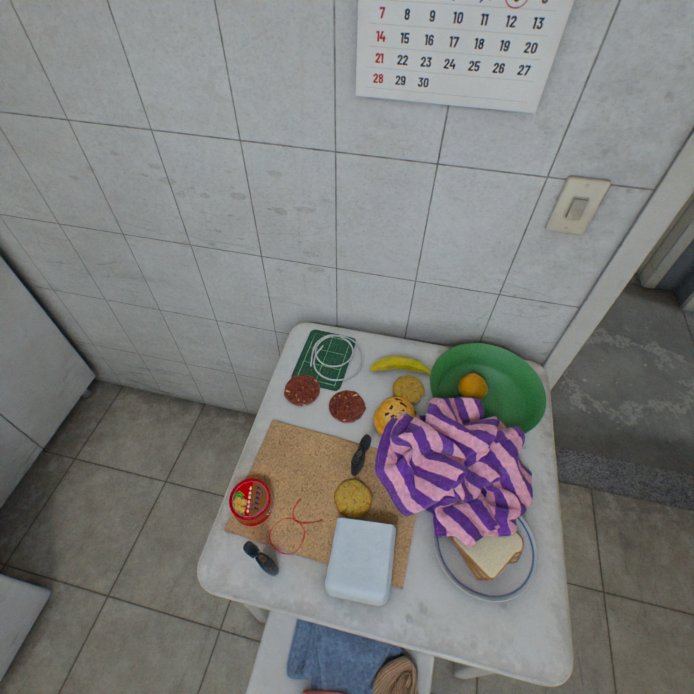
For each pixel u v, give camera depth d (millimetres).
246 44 730
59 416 1681
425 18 633
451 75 681
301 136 832
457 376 1071
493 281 991
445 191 849
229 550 845
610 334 2112
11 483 1520
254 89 785
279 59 736
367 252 1014
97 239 1207
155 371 1748
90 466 1697
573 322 1014
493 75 668
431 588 803
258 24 703
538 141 738
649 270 2270
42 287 1465
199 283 1249
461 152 783
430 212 893
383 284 1080
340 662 932
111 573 1460
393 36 660
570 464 1693
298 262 1092
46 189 1104
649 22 588
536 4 592
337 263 1063
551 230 852
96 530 1547
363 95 735
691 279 2183
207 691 1264
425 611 780
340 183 891
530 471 917
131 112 879
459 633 759
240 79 777
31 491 1635
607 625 1363
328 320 1240
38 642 1340
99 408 1860
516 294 1004
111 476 1671
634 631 1353
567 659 735
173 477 1668
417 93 713
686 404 1864
